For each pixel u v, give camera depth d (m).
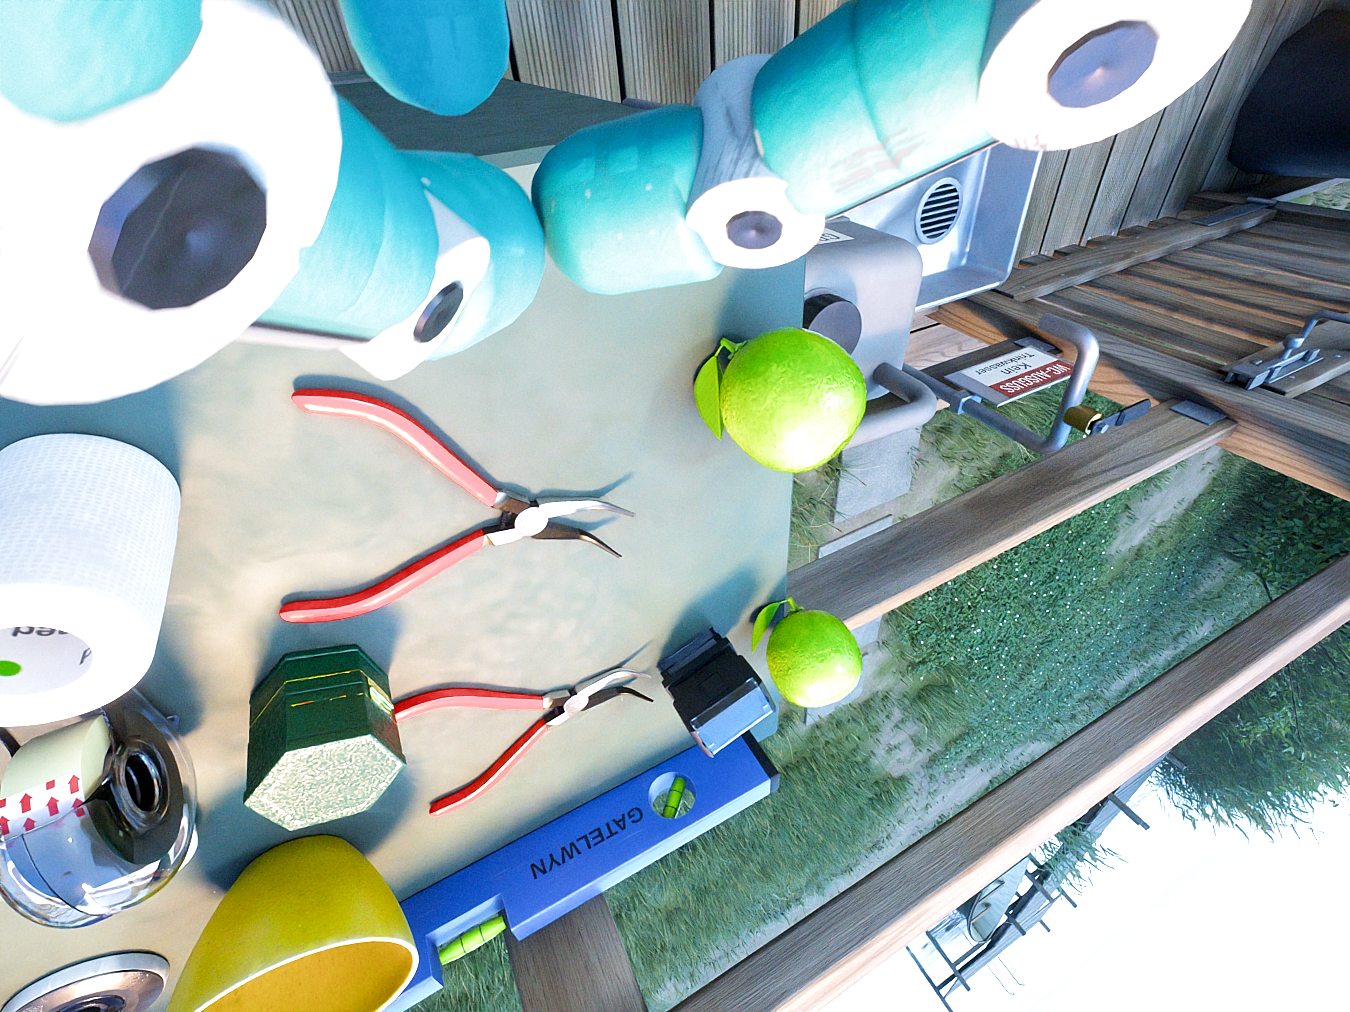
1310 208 1.492
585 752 0.410
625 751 0.432
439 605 0.290
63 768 0.198
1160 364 0.966
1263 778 10.344
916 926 0.439
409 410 0.234
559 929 0.420
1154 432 0.868
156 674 0.243
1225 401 0.881
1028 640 4.456
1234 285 1.236
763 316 0.288
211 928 0.284
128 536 0.168
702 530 0.347
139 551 0.168
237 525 0.227
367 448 0.234
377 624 0.279
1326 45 1.439
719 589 0.383
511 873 0.411
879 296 0.666
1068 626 4.698
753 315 0.285
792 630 0.390
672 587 0.361
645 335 0.265
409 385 0.229
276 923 0.276
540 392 0.256
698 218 0.060
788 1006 0.377
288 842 0.324
